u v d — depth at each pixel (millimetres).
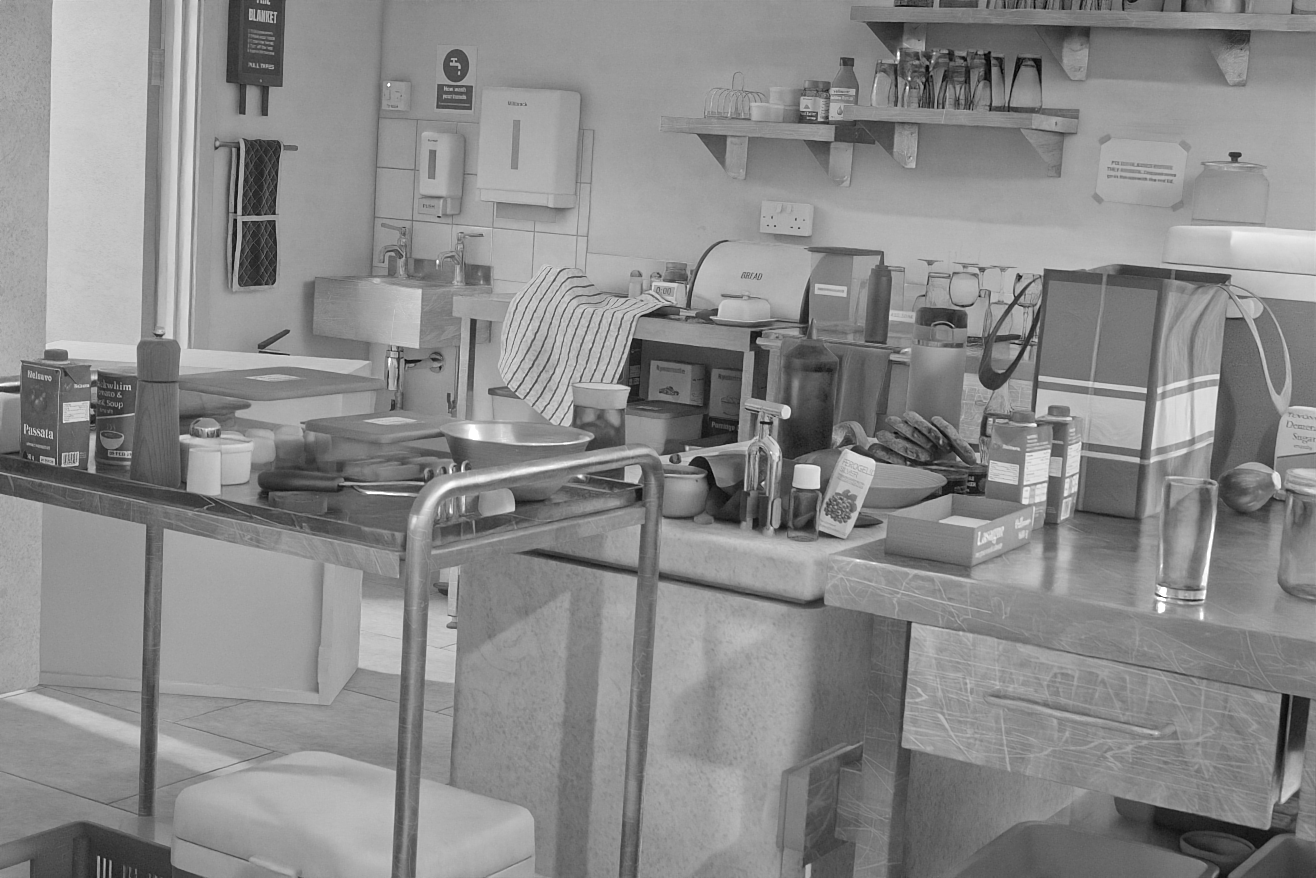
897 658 2130
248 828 2263
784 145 5425
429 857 2178
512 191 5776
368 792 2371
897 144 5191
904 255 5265
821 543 2439
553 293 5130
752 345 4838
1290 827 2629
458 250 5955
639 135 5667
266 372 2545
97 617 4641
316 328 5921
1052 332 2486
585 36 5735
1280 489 2670
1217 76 4791
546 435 2415
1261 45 4730
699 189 5579
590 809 2572
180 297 5601
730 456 2570
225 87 5598
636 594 2385
